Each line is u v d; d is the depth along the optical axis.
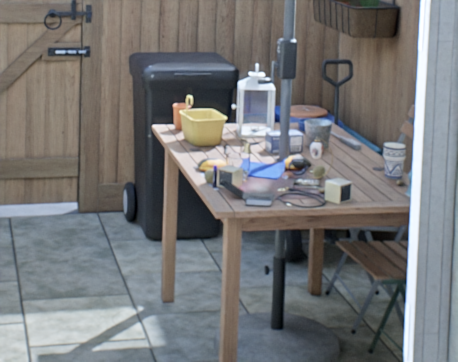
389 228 4.441
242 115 4.521
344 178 3.970
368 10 5.178
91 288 4.831
